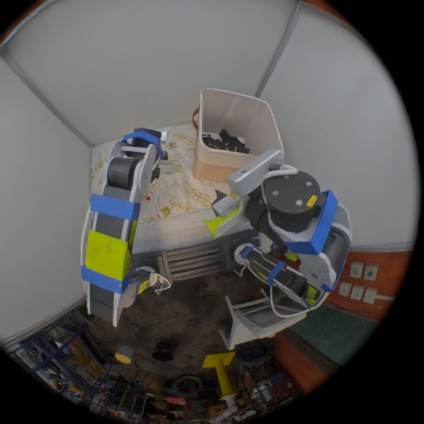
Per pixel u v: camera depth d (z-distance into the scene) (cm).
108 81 39.7
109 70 34.7
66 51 17.3
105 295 15.4
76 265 44.2
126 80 42.5
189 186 71.1
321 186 37.0
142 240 65.2
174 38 27.9
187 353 108.0
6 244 13.7
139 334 117.9
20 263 16.8
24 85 15.7
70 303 29.6
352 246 18.9
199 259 59.4
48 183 38.8
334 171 29.0
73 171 57.7
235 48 32.4
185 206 68.2
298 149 46.4
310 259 8.5
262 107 49.3
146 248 64.3
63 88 31.7
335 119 21.9
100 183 71.8
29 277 18.0
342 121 19.1
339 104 17.3
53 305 21.5
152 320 125.8
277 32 18.6
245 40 27.5
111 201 18.3
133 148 22.9
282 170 12.1
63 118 46.1
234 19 18.3
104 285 15.5
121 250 17.0
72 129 55.0
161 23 20.7
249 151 66.4
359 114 10.8
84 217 61.6
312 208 8.3
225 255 57.7
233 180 15.2
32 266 21.3
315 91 24.9
